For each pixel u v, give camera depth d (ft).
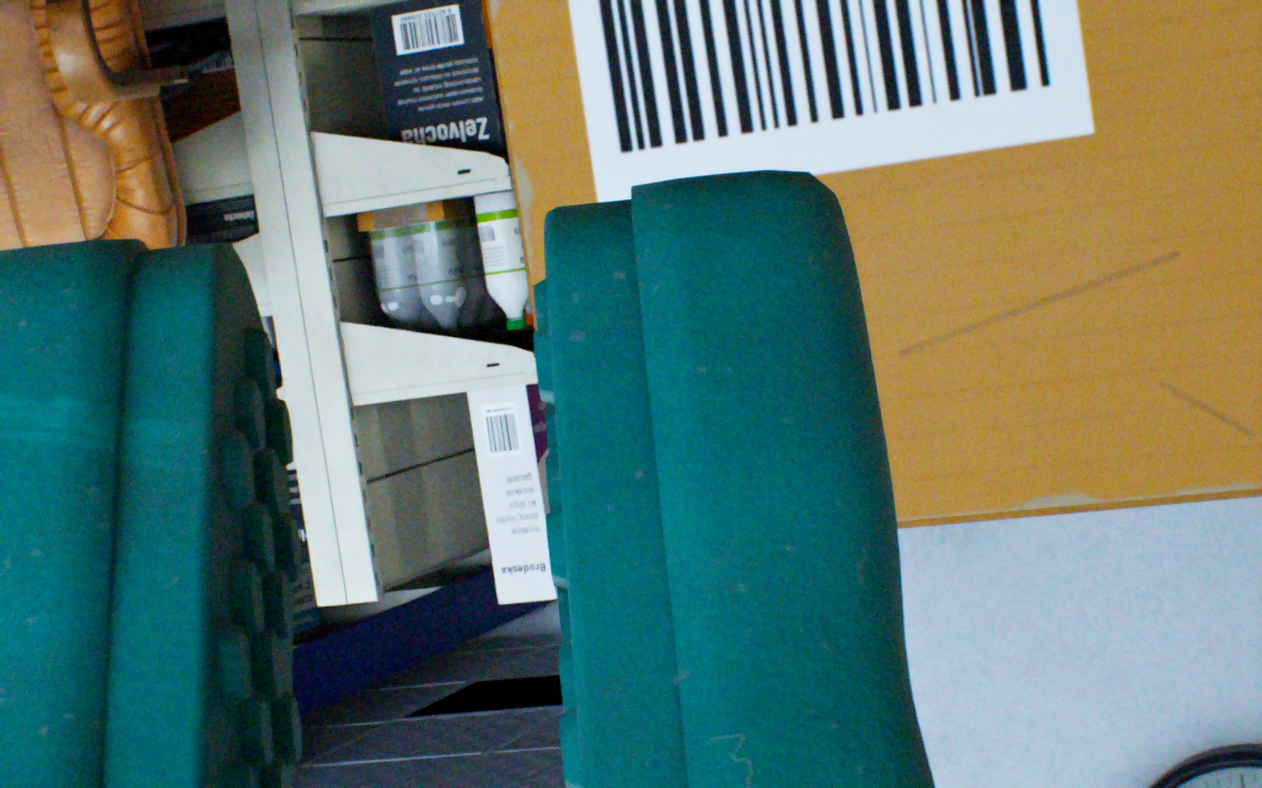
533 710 28.455
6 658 0.312
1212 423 0.978
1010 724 10.034
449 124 16.902
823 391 0.328
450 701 29.727
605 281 0.341
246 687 0.321
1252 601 9.682
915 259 1.016
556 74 1.066
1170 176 0.974
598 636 0.309
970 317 1.010
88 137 15.647
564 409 0.330
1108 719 9.906
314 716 30.105
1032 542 9.932
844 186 1.024
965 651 10.063
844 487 0.320
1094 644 9.894
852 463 0.323
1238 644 9.715
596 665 0.307
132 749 0.305
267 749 0.331
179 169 17.201
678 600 0.310
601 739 0.301
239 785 0.314
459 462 18.256
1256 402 0.971
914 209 1.014
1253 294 0.967
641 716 0.302
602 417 0.328
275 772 0.340
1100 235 0.986
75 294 0.344
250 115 16.927
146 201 15.642
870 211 1.021
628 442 0.326
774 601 0.310
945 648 10.088
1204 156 0.968
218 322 0.344
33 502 0.324
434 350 16.730
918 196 1.012
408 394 16.826
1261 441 0.971
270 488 0.360
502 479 16.936
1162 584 9.786
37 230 15.862
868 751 0.298
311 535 17.094
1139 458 0.990
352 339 16.913
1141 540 9.795
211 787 0.305
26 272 0.348
